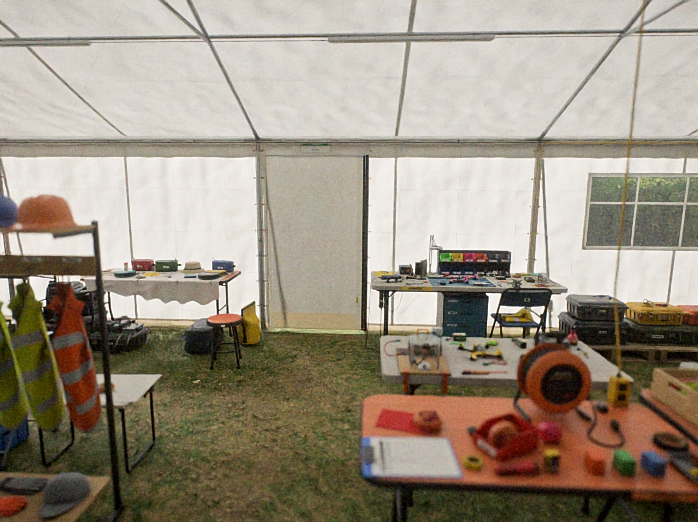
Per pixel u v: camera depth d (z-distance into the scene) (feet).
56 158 16.699
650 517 7.586
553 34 10.581
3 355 6.940
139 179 16.662
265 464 8.977
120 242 17.074
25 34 11.369
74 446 9.562
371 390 12.273
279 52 11.763
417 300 16.785
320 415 10.915
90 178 16.744
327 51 11.655
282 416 10.858
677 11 10.086
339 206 16.397
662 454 5.190
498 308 13.212
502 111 14.210
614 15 10.256
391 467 4.900
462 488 4.669
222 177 16.459
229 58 12.084
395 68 12.204
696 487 4.619
